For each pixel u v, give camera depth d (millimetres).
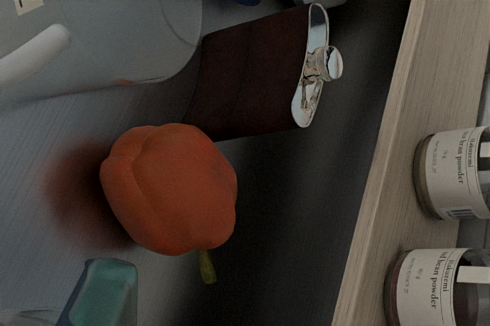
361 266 466
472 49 655
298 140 595
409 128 538
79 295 146
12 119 386
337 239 626
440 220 564
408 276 471
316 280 594
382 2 740
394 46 751
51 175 401
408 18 585
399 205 513
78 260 410
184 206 386
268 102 436
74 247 409
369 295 467
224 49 493
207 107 477
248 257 528
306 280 583
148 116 464
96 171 427
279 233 561
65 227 405
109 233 429
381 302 478
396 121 524
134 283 161
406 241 515
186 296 474
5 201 377
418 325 462
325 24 462
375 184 500
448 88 603
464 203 512
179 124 407
